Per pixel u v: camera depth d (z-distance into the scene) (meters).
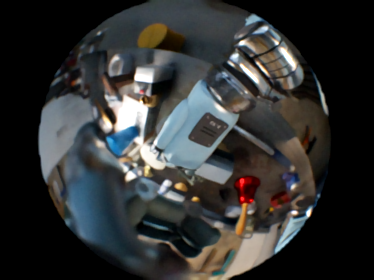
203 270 0.189
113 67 0.259
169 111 0.321
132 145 0.532
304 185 0.195
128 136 0.287
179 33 0.630
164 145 0.136
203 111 0.103
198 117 0.108
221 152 0.259
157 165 0.382
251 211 0.373
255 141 0.232
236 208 0.475
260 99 0.108
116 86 0.226
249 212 0.375
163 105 0.317
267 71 0.053
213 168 0.226
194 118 0.111
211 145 0.130
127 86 0.327
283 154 0.214
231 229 0.532
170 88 0.276
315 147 0.515
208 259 0.308
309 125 0.527
